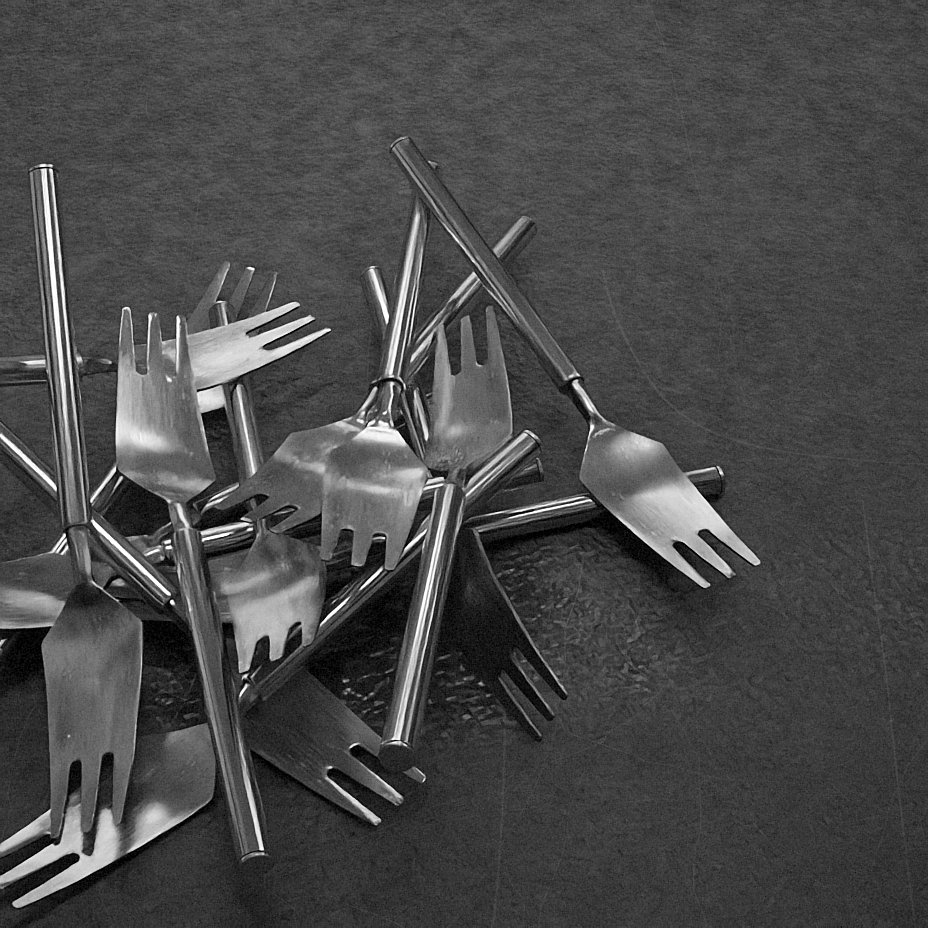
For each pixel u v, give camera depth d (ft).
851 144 2.252
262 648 1.663
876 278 2.074
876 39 2.413
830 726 1.642
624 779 1.603
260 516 1.649
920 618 1.728
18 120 2.293
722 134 2.267
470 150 2.246
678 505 1.787
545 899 1.520
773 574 1.767
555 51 2.396
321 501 1.707
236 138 2.265
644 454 1.829
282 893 1.525
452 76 2.357
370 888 1.528
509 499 1.837
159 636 1.716
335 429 1.800
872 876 1.534
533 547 1.792
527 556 1.784
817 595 1.748
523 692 1.633
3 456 1.691
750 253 2.106
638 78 2.352
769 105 2.310
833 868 1.540
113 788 1.555
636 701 1.662
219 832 1.567
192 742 1.612
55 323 1.700
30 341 2.005
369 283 1.990
